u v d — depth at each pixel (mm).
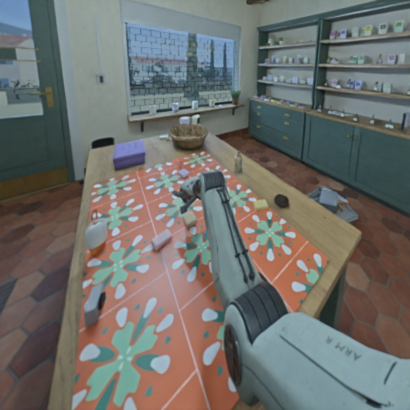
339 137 2024
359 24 2153
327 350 173
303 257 541
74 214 1542
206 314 408
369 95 2121
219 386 317
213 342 367
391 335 901
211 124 3054
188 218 643
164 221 647
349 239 607
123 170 950
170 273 486
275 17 3201
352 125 1900
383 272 1184
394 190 1659
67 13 1771
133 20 2151
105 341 363
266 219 672
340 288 641
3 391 709
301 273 498
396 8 1809
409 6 1743
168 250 546
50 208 1594
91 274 477
